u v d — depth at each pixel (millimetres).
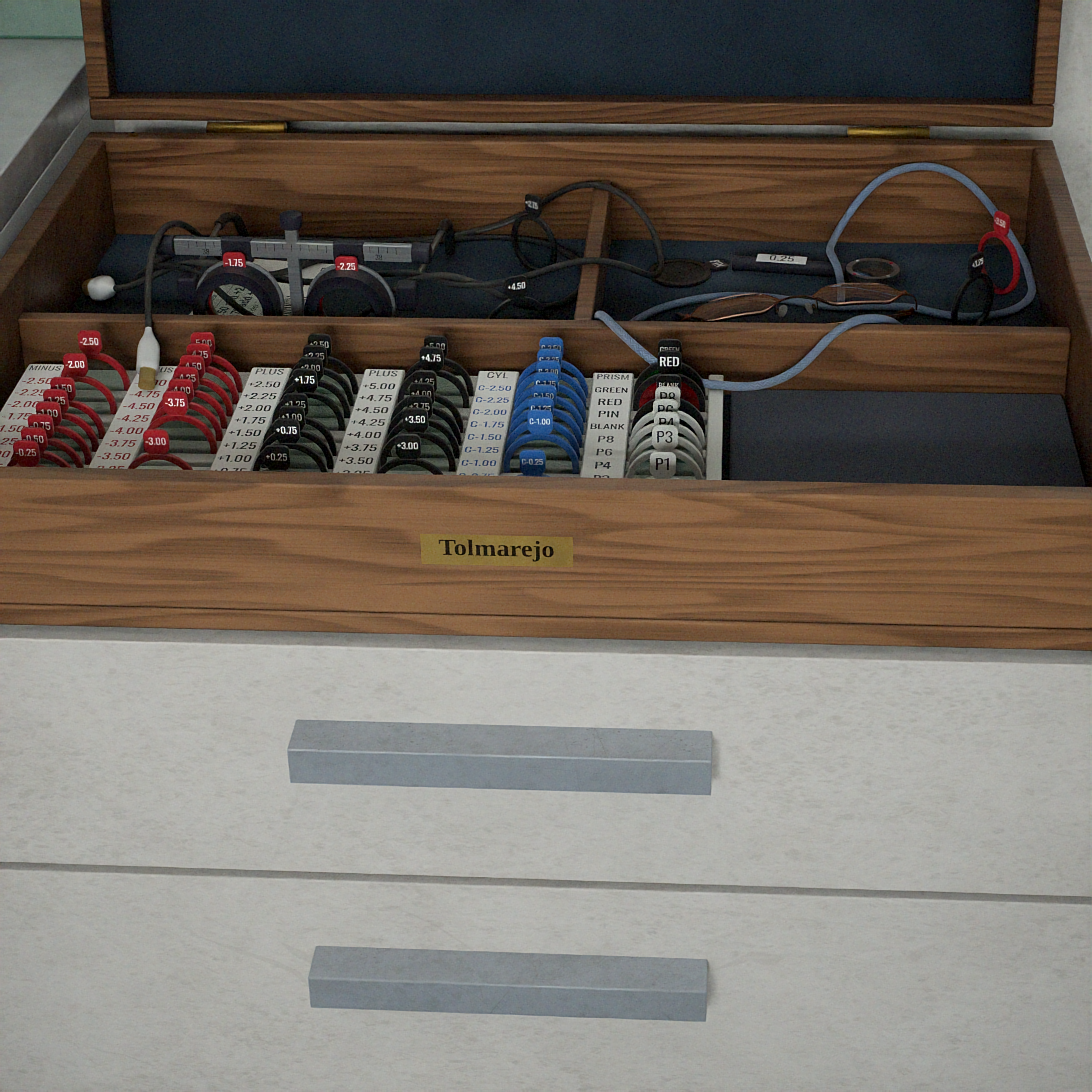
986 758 1097
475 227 1461
